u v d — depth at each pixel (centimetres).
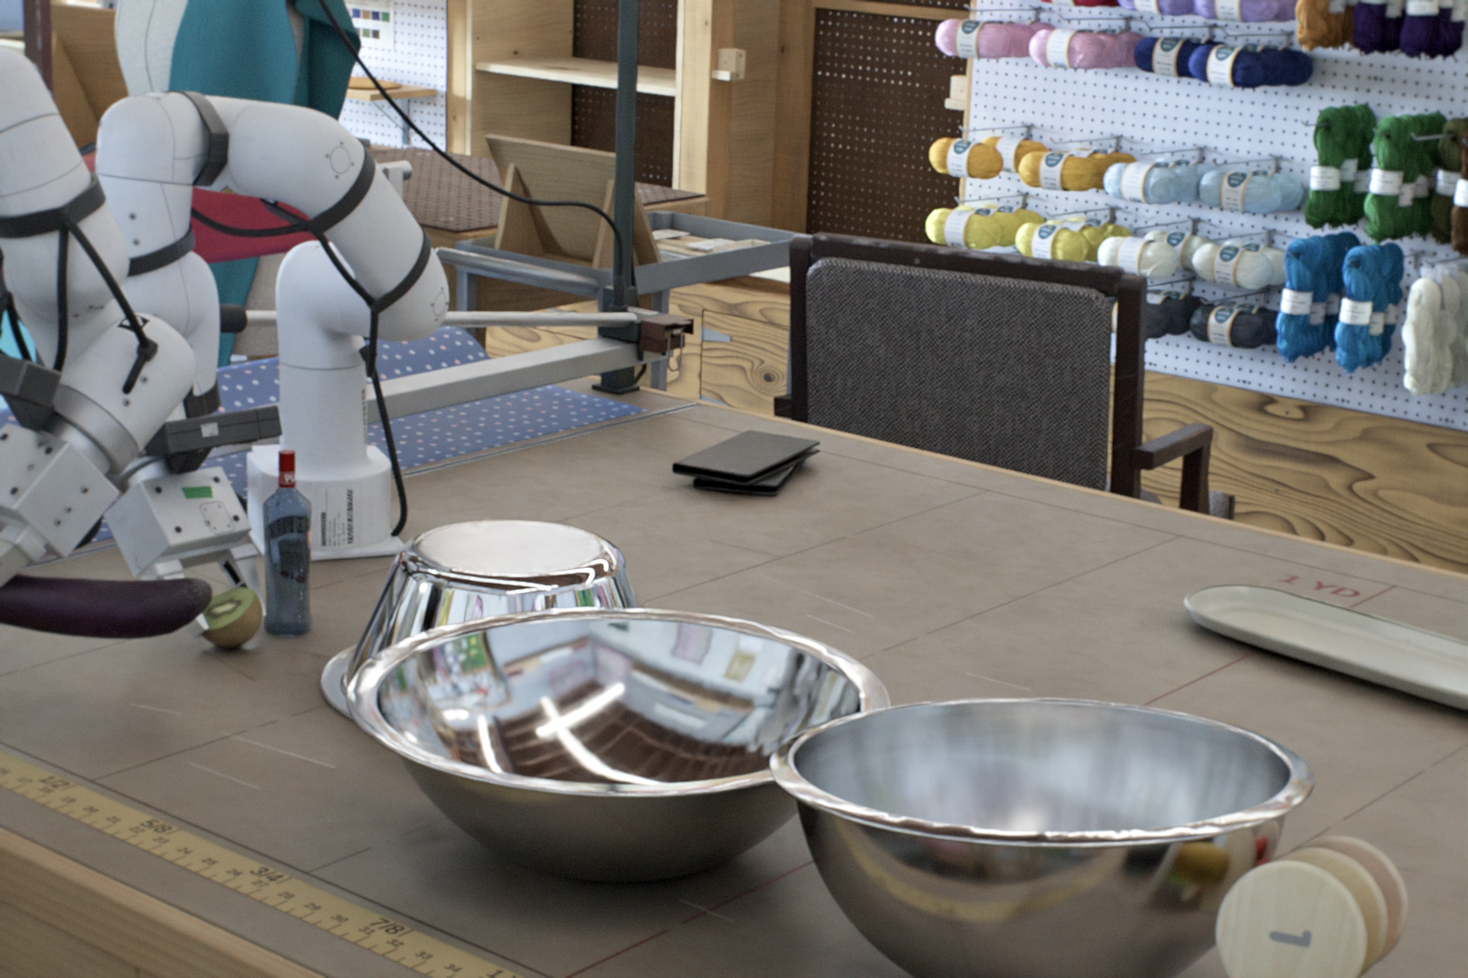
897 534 250.6
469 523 208.3
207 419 205.9
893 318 392.3
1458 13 482.3
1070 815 165.4
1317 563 246.2
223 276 383.3
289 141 211.2
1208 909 142.5
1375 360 501.5
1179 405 552.3
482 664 183.7
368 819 177.5
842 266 393.0
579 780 182.7
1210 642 221.7
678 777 182.9
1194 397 549.6
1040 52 529.5
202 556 211.5
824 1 643.7
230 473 262.9
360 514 235.8
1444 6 477.3
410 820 177.6
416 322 227.1
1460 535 516.2
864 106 644.1
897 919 143.8
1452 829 182.9
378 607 200.6
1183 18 536.2
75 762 185.6
